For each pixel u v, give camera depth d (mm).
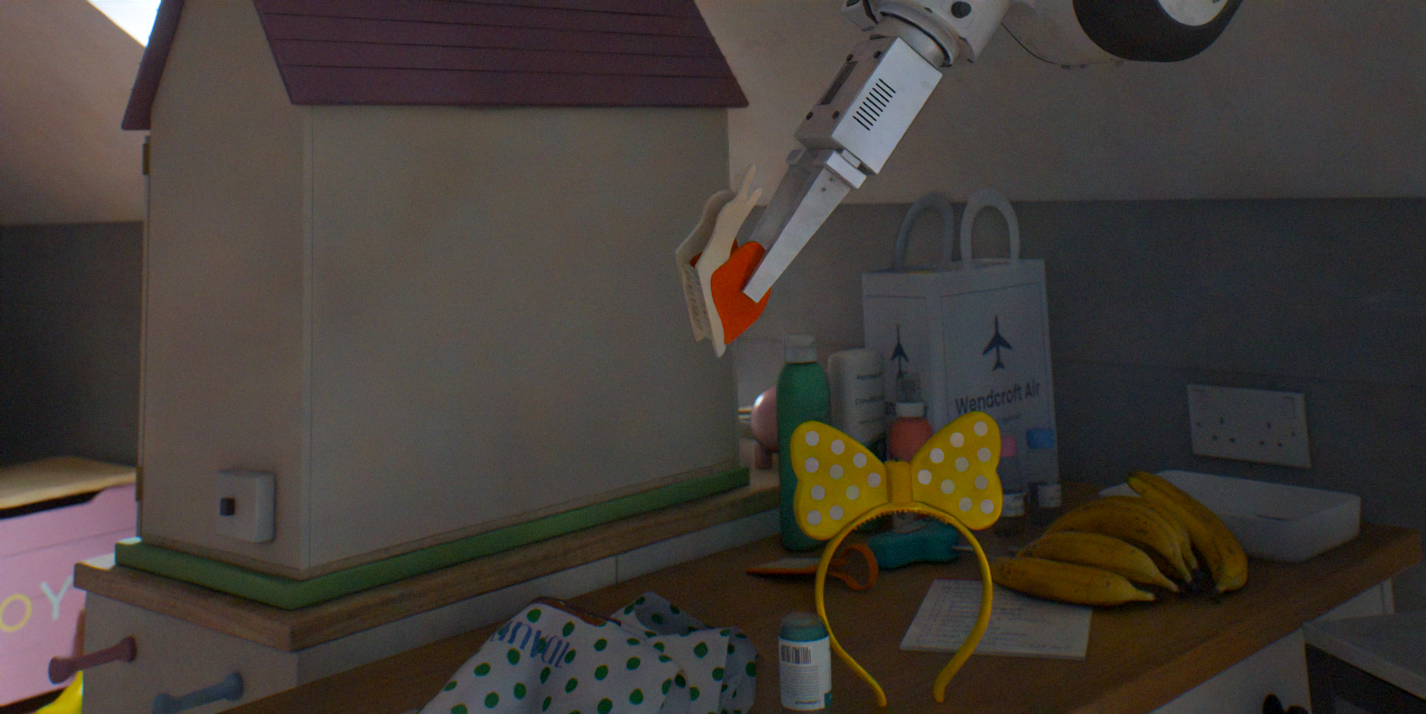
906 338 1750
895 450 1654
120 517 3705
